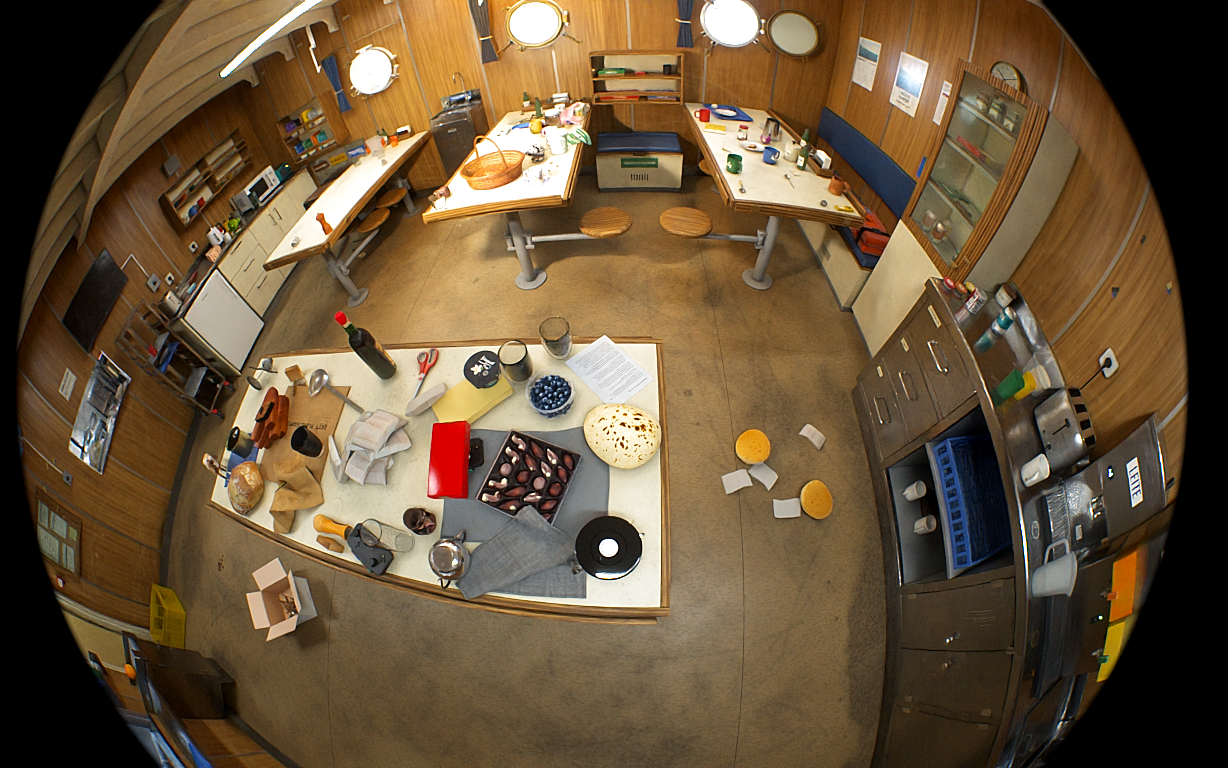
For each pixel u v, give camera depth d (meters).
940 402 0.957
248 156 1.915
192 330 1.567
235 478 0.770
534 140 1.953
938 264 1.089
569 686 1.124
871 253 1.645
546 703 1.083
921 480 1.242
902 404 1.202
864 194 1.956
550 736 0.994
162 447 1.437
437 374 1.038
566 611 0.688
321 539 0.719
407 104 2.261
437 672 1.145
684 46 1.827
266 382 1.101
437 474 0.783
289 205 2.472
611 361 1.015
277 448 0.930
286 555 1.402
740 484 1.511
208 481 1.638
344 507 0.827
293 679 0.999
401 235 2.836
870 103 1.520
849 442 1.571
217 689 0.657
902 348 1.198
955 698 0.438
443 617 1.288
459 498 0.777
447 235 2.718
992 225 0.703
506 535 0.781
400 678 1.111
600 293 2.192
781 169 1.623
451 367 1.048
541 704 1.080
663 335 1.991
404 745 0.906
